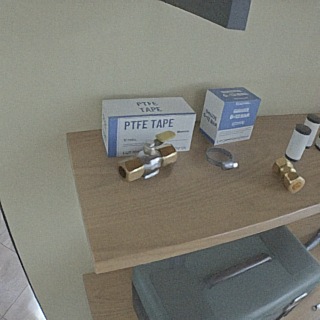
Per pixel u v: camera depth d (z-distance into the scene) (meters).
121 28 0.411
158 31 0.433
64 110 0.458
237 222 0.356
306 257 0.610
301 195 0.410
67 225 0.610
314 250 0.855
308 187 0.427
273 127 0.575
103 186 0.384
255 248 0.627
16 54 0.378
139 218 0.346
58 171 0.522
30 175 0.505
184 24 0.440
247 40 0.494
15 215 0.545
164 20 0.426
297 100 0.629
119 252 0.304
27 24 0.359
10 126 0.438
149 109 0.430
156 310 0.495
